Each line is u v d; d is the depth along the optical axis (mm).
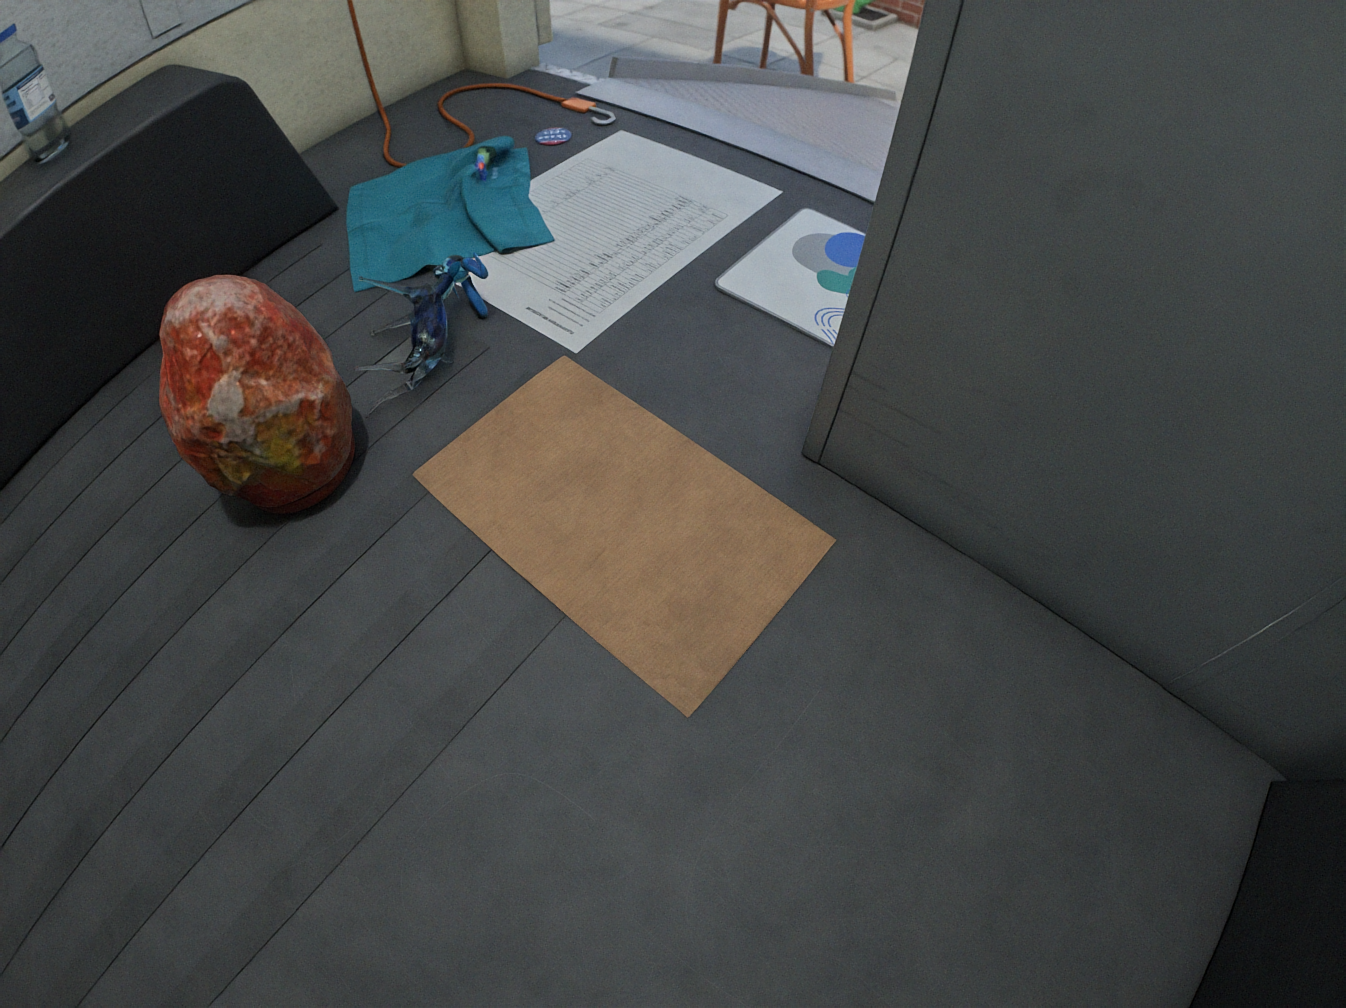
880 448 531
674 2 2948
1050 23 229
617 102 990
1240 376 280
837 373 502
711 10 2875
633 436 613
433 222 764
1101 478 398
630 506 571
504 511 566
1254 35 160
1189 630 420
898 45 2722
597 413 626
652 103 989
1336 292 206
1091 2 207
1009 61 258
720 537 557
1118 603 459
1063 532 454
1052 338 357
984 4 243
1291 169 190
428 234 756
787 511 572
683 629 513
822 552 551
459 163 848
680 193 839
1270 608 349
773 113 1097
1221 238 242
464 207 789
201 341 402
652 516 566
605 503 573
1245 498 321
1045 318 351
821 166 885
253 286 433
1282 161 191
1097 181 272
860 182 865
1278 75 164
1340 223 184
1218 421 307
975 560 547
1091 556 449
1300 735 382
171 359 407
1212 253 251
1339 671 321
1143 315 304
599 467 593
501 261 756
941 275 381
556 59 2447
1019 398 404
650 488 581
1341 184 172
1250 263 238
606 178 860
